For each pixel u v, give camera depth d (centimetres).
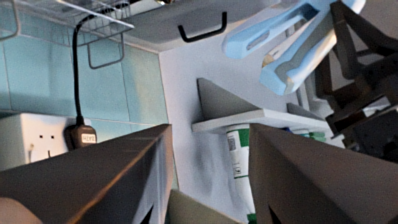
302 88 217.3
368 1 76.8
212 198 134.7
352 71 53.4
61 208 5.6
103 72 103.5
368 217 5.3
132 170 7.5
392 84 50.3
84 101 96.8
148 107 115.0
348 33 55.1
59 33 94.8
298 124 149.5
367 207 5.6
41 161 7.5
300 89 214.6
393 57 54.1
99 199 6.1
